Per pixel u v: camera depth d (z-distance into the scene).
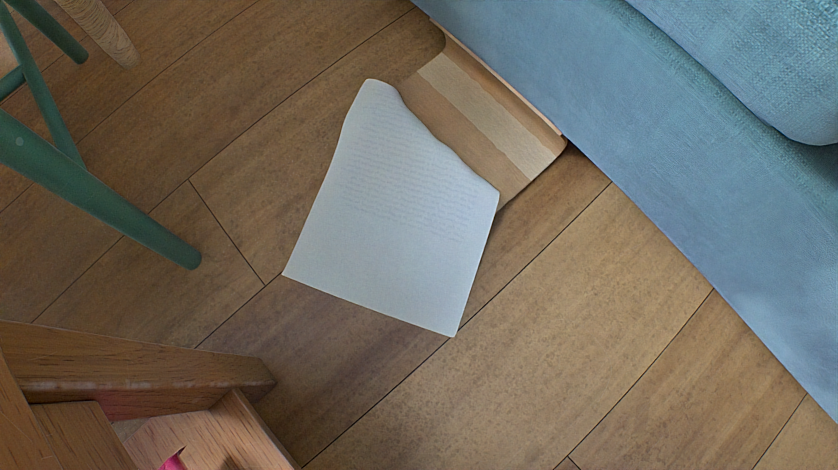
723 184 0.343
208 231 0.574
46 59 0.667
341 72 0.639
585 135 0.460
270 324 0.541
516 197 0.583
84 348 0.221
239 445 0.379
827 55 0.186
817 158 0.274
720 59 0.238
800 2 0.182
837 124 0.209
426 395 0.517
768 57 0.211
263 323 0.541
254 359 0.502
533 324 0.538
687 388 0.512
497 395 0.516
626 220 0.573
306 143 0.607
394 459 0.497
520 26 0.420
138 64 0.655
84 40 0.675
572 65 0.401
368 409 0.513
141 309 0.546
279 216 0.579
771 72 0.216
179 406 0.326
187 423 0.383
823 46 0.185
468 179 0.557
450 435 0.504
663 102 0.342
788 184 0.288
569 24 0.367
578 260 0.559
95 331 0.537
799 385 0.507
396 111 0.576
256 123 0.618
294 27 0.665
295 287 0.553
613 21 0.327
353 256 0.562
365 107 0.587
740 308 0.423
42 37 0.682
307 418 0.510
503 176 0.586
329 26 0.663
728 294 0.427
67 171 0.332
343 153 0.591
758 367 0.516
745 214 0.342
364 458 0.497
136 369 0.258
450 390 0.518
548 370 0.523
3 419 0.117
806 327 0.356
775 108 0.228
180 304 0.548
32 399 0.172
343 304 0.547
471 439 0.502
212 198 0.587
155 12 0.686
